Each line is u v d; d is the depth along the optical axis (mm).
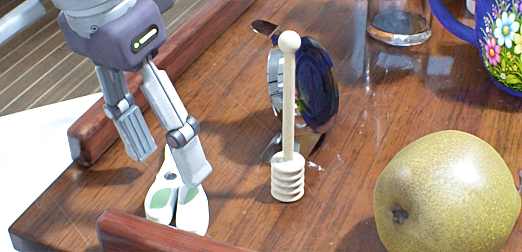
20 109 1905
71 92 1970
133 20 358
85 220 436
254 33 633
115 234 388
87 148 468
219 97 548
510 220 358
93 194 456
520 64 508
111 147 498
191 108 537
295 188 445
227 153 490
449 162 356
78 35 373
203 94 552
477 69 578
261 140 502
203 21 591
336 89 501
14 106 1918
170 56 549
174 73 559
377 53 600
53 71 2068
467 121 516
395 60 591
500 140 496
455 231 346
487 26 516
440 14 565
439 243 348
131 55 362
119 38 353
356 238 420
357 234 423
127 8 360
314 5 678
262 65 587
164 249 378
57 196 455
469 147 364
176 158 413
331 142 499
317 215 437
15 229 429
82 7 346
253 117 525
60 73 2057
